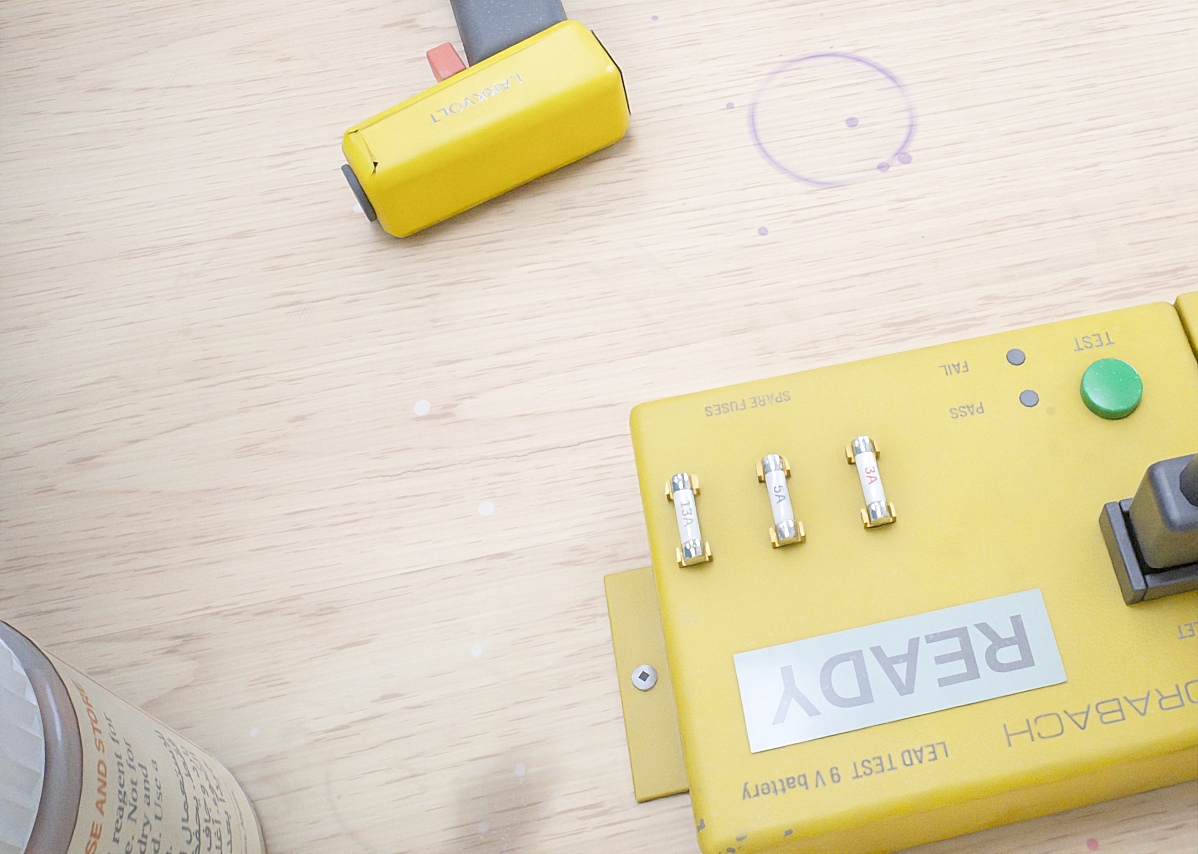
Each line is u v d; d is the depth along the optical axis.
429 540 0.472
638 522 0.476
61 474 0.482
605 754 0.439
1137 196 0.543
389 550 0.470
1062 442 0.427
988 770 0.380
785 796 0.376
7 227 0.529
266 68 0.568
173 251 0.525
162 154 0.547
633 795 0.433
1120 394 0.430
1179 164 0.551
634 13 0.584
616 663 0.450
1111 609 0.402
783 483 0.412
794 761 0.380
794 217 0.537
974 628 0.398
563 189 0.541
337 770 0.435
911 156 0.551
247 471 0.483
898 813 0.376
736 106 0.562
